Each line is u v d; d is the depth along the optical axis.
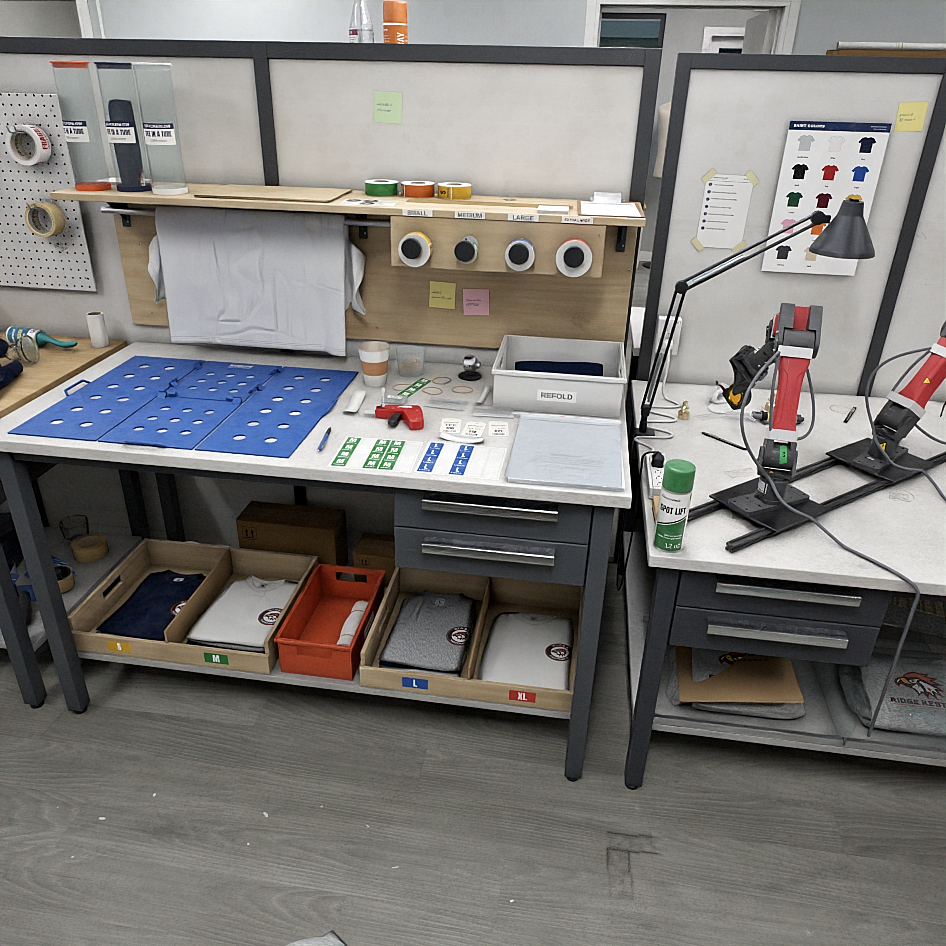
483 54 1.977
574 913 1.758
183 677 2.412
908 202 2.310
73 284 2.415
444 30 4.333
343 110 2.095
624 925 1.736
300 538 2.481
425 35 4.359
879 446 2.022
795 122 2.249
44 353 2.369
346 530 2.591
